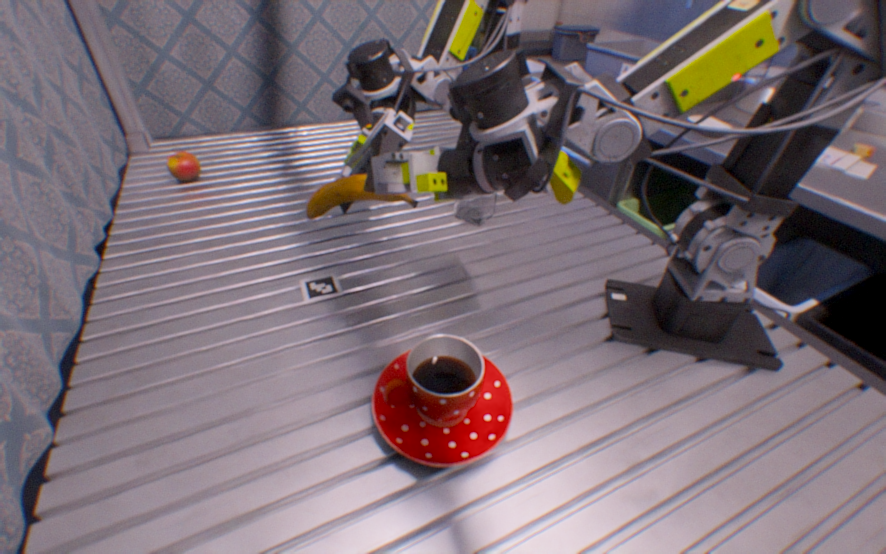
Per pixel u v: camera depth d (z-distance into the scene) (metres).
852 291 1.198
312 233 0.740
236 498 0.386
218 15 0.962
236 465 0.410
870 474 0.430
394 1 1.108
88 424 0.438
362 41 1.126
